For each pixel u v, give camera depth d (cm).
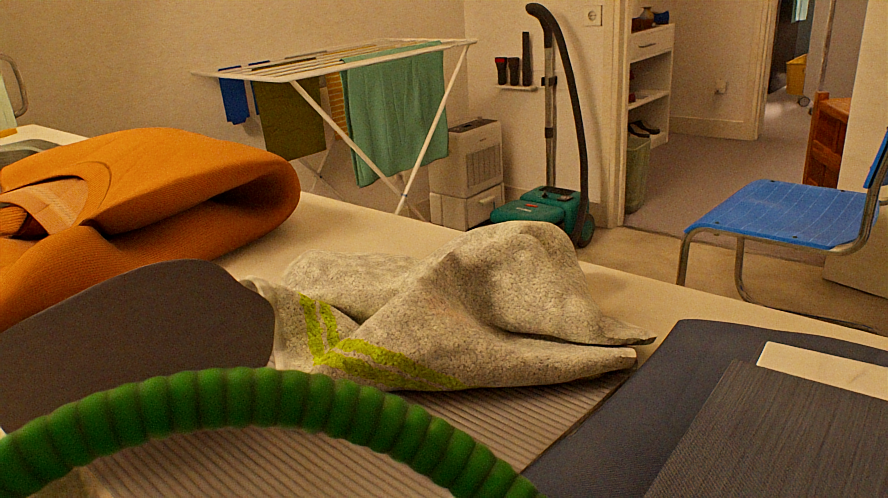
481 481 18.3
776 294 238.7
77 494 17.9
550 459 30.5
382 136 238.5
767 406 28.2
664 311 48.2
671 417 32.3
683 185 356.2
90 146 76.0
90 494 17.8
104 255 54.8
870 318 219.1
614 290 51.8
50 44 196.2
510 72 309.3
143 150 68.8
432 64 250.3
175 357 36.8
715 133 439.8
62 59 199.3
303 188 274.8
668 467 25.3
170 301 36.0
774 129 447.6
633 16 446.9
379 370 38.7
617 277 53.9
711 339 38.2
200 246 60.8
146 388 17.4
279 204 68.4
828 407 27.8
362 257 57.0
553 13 292.0
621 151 296.7
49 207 67.8
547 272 43.8
